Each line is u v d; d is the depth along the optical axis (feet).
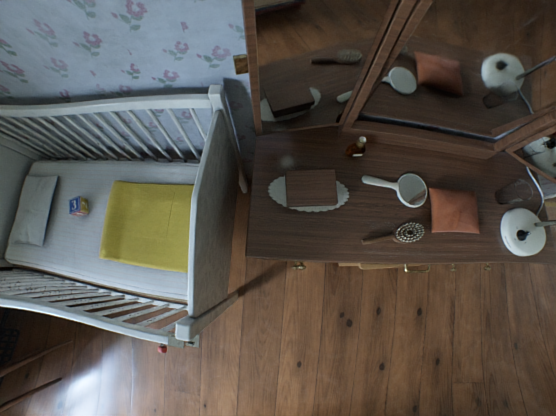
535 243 2.374
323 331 4.527
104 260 3.273
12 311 4.502
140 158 3.821
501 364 4.233
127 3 1.422
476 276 4.707
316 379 4.286
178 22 1.623
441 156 2.763
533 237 2.384
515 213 2.474
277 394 4.213
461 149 2.630
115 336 4.442
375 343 4.442
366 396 4.164
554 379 4.171
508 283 4.645
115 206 3.293
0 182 3.290
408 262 2.473
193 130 3.295
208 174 2.191
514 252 2.429
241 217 5.062
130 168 3.592
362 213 2.600
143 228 3.301
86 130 3.273
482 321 4.459
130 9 1.470
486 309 4.520
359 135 2.682
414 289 4.686
